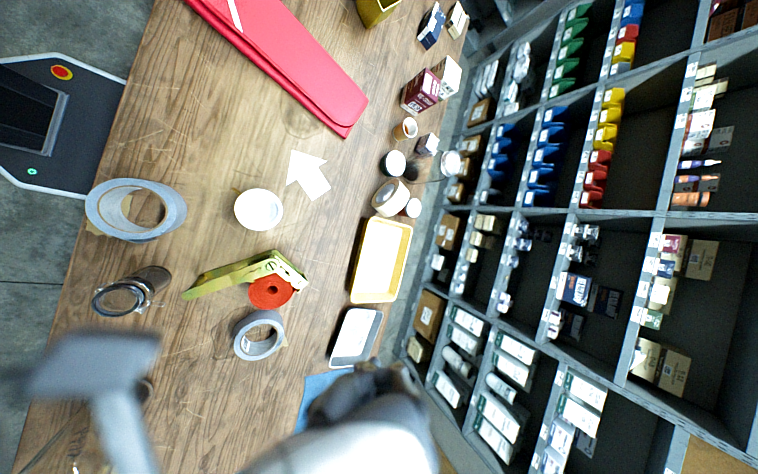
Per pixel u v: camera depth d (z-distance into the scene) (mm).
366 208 569
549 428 928
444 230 1882
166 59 311
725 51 800
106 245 303
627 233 1112
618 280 1098
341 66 472
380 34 517
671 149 826
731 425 653
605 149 1096
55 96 575
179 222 335
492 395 1273
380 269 624
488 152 1629
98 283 303
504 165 1659
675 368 785
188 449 401
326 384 574
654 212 824
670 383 787
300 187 460
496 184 1765
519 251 1433
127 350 59
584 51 1328
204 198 364
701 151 878
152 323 345
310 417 101
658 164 1074
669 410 713
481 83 1928
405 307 2018
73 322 293
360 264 579
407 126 573
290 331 493
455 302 1540
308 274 499
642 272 815
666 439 710
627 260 1088
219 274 388
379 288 633
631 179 1149
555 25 1481
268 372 475
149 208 325
